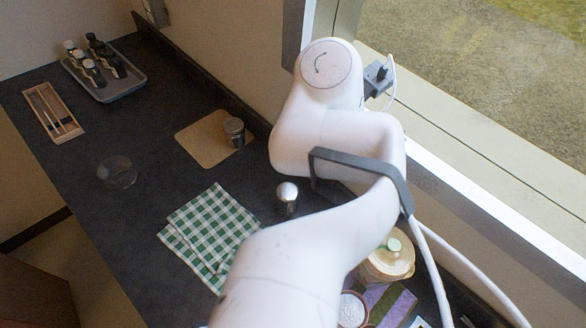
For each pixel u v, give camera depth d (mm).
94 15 1221
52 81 1151
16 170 1385
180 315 736
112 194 905
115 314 1508
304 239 200
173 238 841
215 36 938
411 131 647
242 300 176
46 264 1615
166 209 891
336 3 661
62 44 1204
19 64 1144
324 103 306
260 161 1018
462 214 594
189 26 1027
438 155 614
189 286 776
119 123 1061
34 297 1235
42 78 1156
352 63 297
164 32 1217
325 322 180
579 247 521
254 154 1032
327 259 200
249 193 944
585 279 489
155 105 1124
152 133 1048
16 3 1031
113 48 1238
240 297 178
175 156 1001
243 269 193
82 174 935
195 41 1060
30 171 1435
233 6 782
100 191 907
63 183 912
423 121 667
